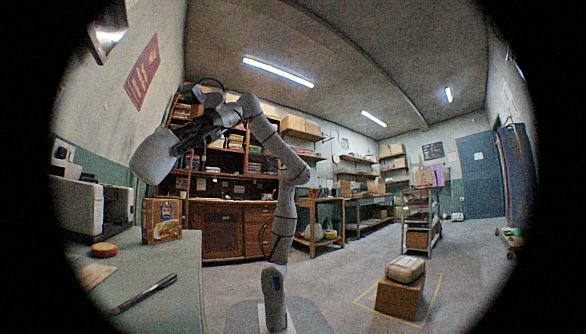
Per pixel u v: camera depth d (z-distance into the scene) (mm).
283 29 1397
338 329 627
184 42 1343
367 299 896
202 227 1526
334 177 3394
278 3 981
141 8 375
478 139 2184
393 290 704
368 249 2041
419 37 1209
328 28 1255
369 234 2871
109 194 284
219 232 1616
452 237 1642
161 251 266
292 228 543
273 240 552
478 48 930
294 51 1725
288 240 537
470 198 2258
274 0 949
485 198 1927
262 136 501
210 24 1209
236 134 2301
